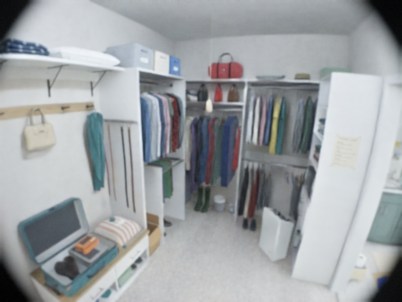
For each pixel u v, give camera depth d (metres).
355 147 1.532
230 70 2.580
